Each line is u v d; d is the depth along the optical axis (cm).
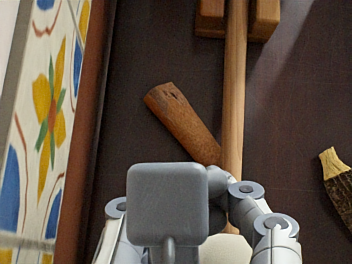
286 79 36.2
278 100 35.6
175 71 35.6
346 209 32.2
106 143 33.6
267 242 19.2
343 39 37.6
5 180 13.2
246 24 34.1
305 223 33.2
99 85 35.3
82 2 22.7
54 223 21.1
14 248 14.9
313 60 36.8
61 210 24.5
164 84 33.0
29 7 14.2
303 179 34.1
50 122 18.3
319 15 38.0
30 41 14.4
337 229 33.3
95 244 31.6
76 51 22.4
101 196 32.5
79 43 23.0
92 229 31.9
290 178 34.0
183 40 36.3
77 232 31.3
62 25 18.7
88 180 34.4
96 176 33.0
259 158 34.3
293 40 37.2
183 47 36.2
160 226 9.6
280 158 34.4
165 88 32.9
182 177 9.8
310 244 32.9
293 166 34.3
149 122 34.3
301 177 34.1
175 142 34.1
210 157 32.1
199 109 34.9
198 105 35.0
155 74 35.4
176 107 32.6
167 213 9.7
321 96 36.0
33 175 16.4
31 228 16.9
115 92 34.7
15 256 15.1
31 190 16.3
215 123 34.7
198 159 32.4
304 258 32.6
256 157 34.3
